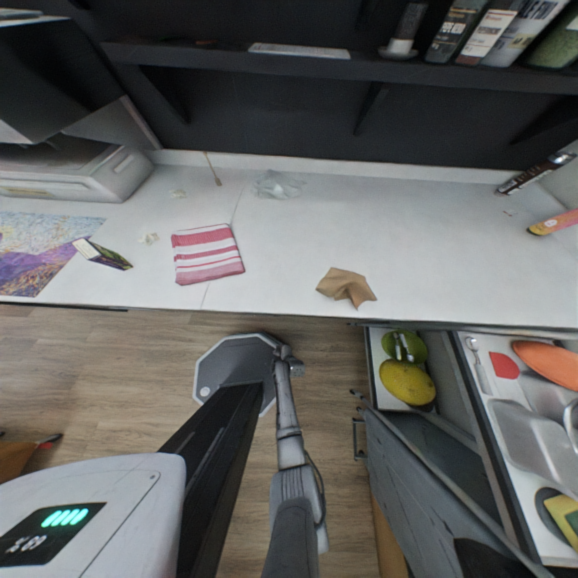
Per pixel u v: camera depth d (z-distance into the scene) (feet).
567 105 1.238
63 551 0.370
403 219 1.581
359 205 1.660
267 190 1.673
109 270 1.185
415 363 2.534
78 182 1.285
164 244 1.320
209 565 0.719
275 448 2.776
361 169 1.843
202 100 1.357
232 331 3.683
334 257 1.322
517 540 0.957
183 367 3.304
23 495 0.506
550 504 0.974
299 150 1.716
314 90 1.268
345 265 1.288
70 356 3.322
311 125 1.494
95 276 1.157
